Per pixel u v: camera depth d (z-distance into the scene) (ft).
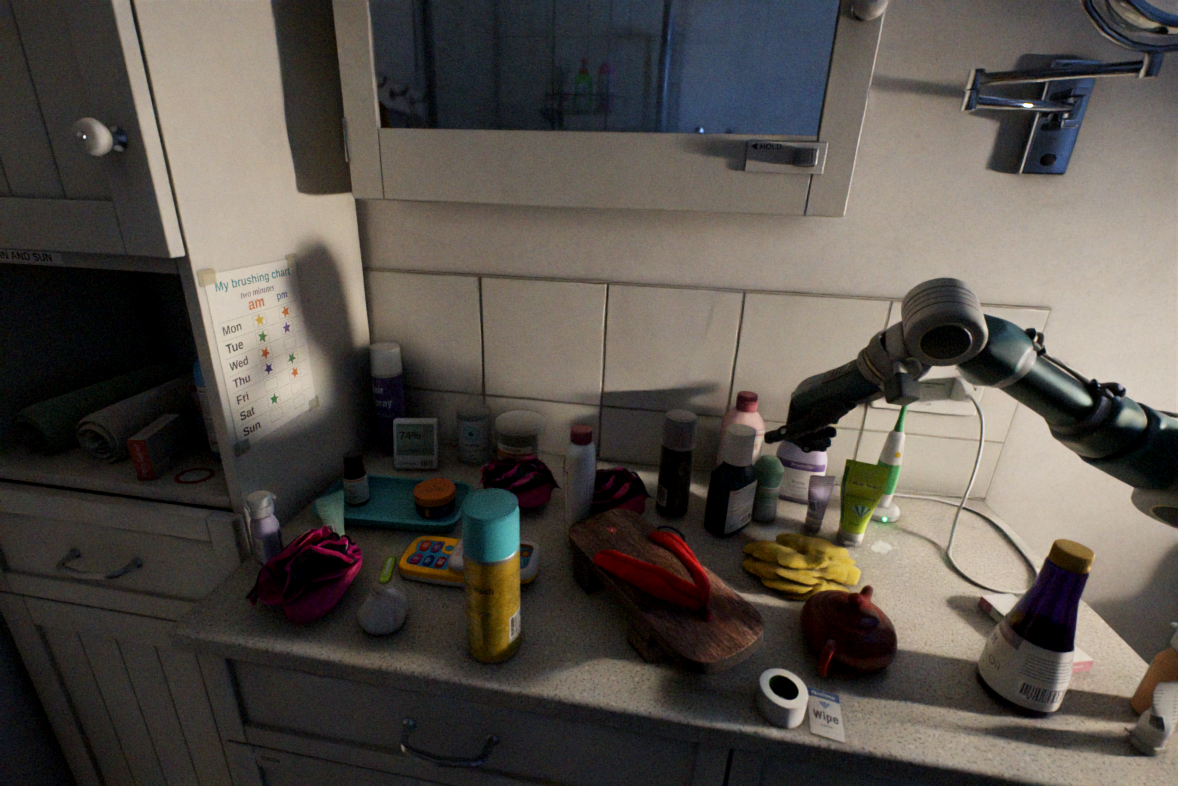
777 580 2.069
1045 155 2.194
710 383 2.787
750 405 2.598
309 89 2.325
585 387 2.911
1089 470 2.644
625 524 2.174
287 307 2.300
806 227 2.484
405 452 2.823
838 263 2.513
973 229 2.374
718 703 1.624
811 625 1.777
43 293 2.572
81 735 2.815
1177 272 2.302
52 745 2.900
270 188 2.147
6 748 2.684
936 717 1.601
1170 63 2.073
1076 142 2.206
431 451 2.829
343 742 2.033
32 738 2.798
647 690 1.658
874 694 1.668
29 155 1.731
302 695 1.993
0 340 2.418
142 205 1.699
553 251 2.717
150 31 1.607
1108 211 2.268
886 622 1.756
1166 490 1.757
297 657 1.757
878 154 2.337
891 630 1.734
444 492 2.442
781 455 2.638
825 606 1.804
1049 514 2.752
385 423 2.938
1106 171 2.222
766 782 1.750
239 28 1.929
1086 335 2.443
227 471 2.103
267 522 2.027
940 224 2.389
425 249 2.825
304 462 2.509
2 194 1.797
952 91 2.217
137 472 2.225
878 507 2.564
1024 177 2.277
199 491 2.180
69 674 2.673
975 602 2.059
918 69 2.211
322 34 2.379
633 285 2.683
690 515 2.548
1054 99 2.133
